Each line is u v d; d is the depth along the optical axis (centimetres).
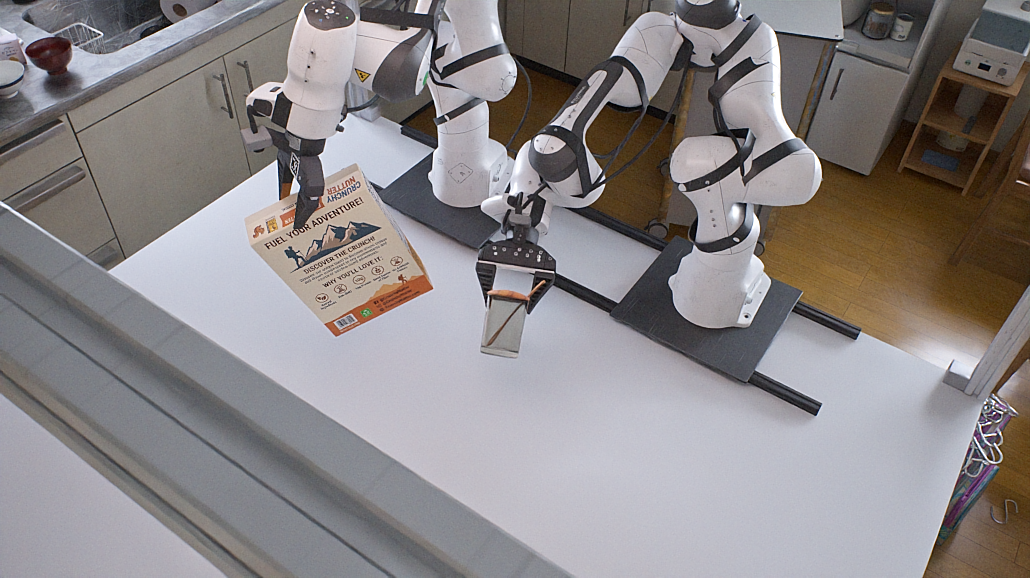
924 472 145.8
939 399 157.3
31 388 24.2
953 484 144.2
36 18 245.2
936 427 152.7
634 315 166.8
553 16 354.9
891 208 323.2
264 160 282.2
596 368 160.3
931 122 321.2
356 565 19.8
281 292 172.1
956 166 334.8
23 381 24.3
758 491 142.2
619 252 183.7
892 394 157.8
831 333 168.5
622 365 161.0
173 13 256.8
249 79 255.5
